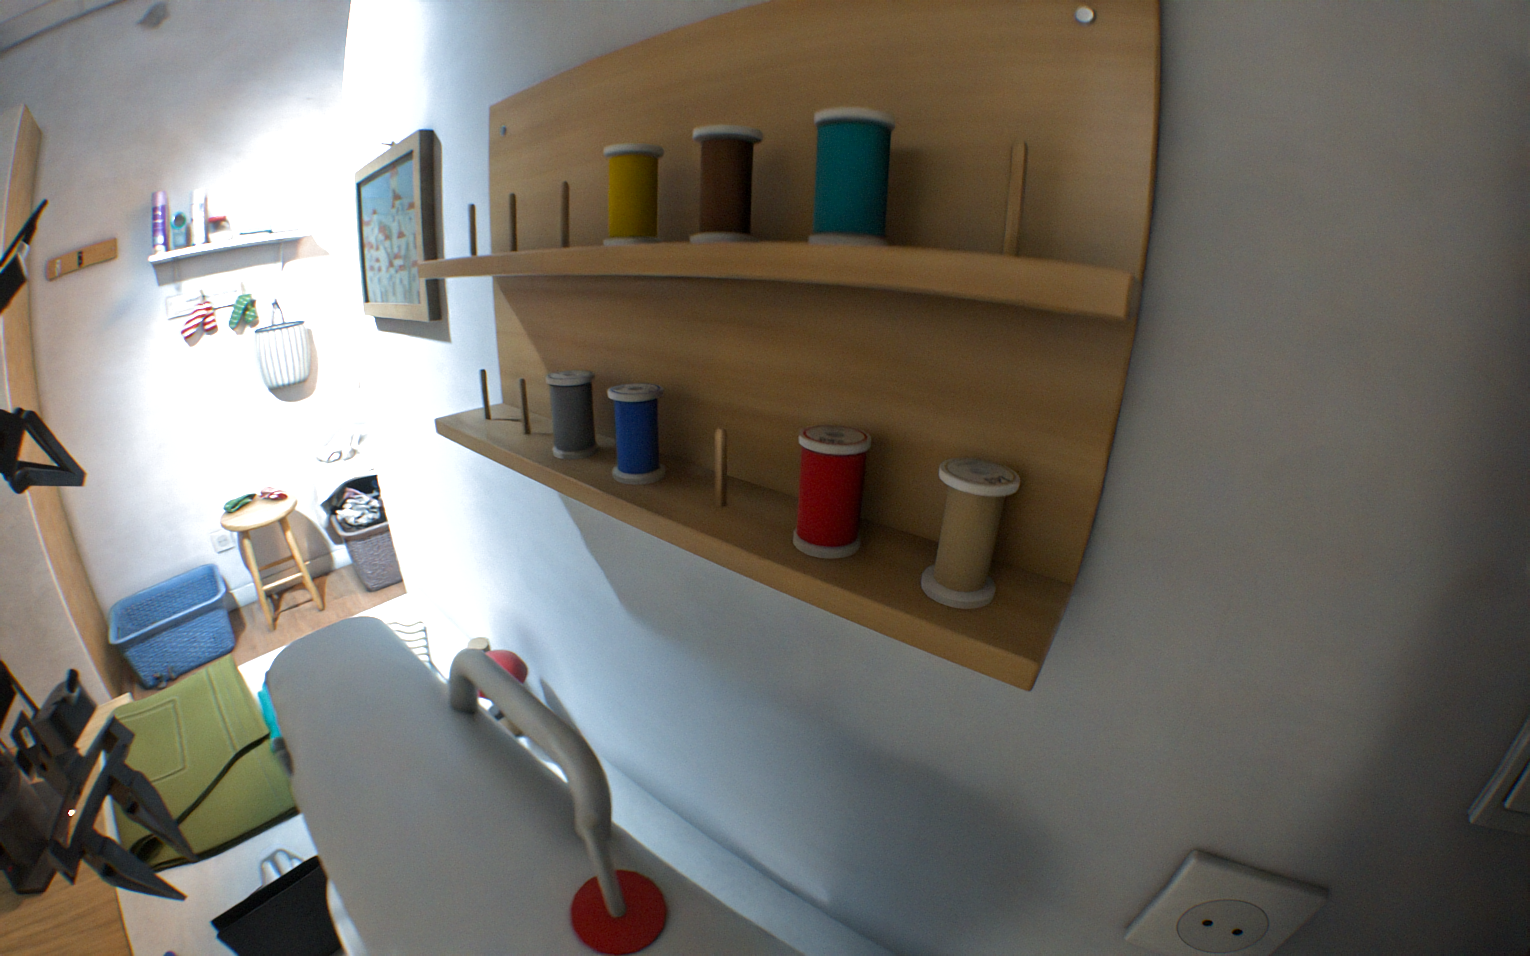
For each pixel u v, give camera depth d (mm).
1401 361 119
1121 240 159
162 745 395
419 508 666
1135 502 190
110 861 154
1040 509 203
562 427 302
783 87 210
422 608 747
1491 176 70
